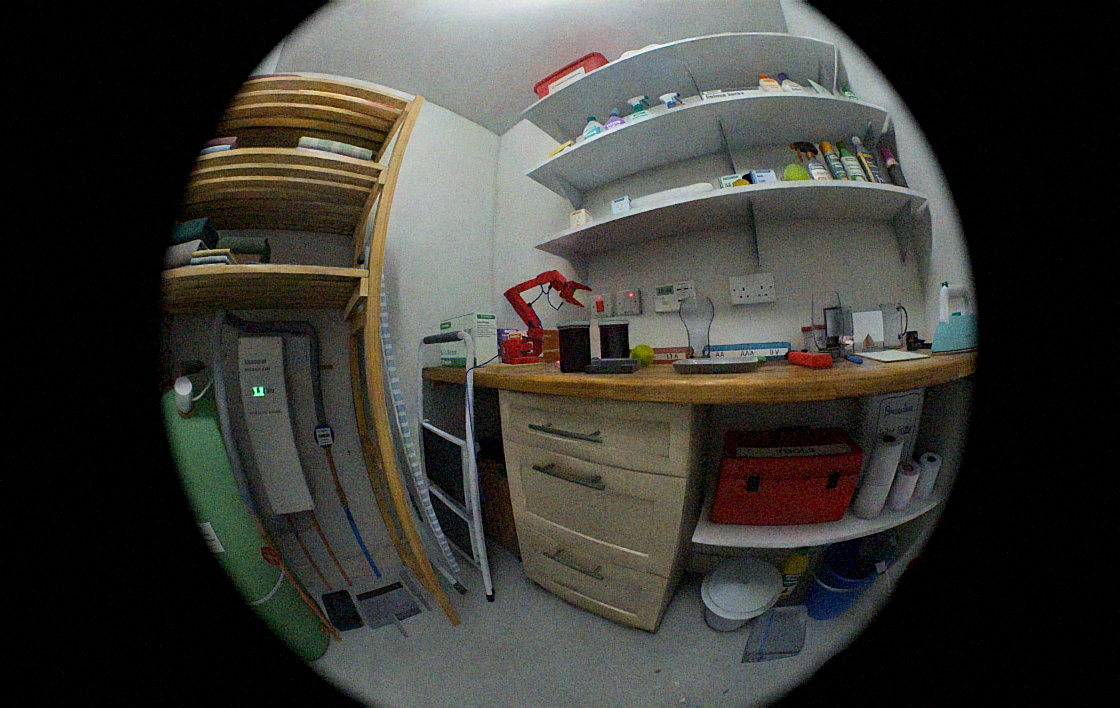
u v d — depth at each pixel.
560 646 0.428
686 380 0.387
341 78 0.413
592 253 0.988
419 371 0.953
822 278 0.501
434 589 0.467
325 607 0.236
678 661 0.283
